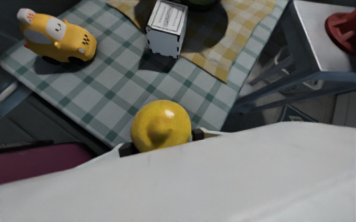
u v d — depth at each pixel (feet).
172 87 0.517
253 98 1.793
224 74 0.560
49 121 0.471
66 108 0.447
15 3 0.614
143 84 0.507
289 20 1.231
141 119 0.237
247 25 0.673
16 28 0.663
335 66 0.983
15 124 0.457
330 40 1.072
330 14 1.187
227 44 0.618
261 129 0.185
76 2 0.820
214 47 0.603
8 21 0.627
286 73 3.250
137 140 0.235
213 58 0.583
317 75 1.035
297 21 1.145
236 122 3.590
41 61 0.491
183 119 0.262
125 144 0.282
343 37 1.022
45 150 0.314
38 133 0.462
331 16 1.125
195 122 0.482
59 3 0.752
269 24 0.699
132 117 0.462
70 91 0.467
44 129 0.468
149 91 0.501
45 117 0.474
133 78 0.510
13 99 0.828
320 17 1.155
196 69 0.556
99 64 0.513
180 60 0.561
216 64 0.574
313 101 4.104
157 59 0.550
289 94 4.085
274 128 0.182
